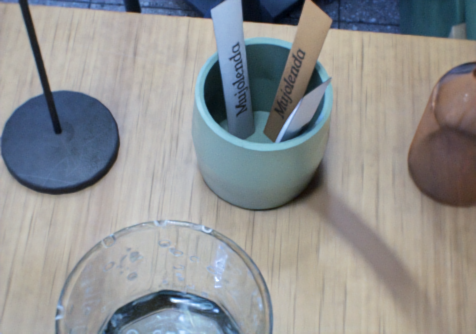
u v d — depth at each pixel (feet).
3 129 1.493
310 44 1.291
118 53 1.599
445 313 1.382
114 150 1.480
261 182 1.349
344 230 1.443
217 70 1.381
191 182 1.478
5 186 1.463
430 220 1.459
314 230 1.443
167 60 1.595
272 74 1.446
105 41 1.611
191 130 1.526
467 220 1.461
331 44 1.625
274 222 1.447
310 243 1.432
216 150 1.322
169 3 4.747
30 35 1.237
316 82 1.375
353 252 1.424
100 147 1.476
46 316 1.358
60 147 1.464
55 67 1.580
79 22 1.630
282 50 1.377
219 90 1.448
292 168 1.334
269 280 1.398
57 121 1.438
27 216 1.438
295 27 1.642
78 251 1.411
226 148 1.299
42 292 1.376
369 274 1.409
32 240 1.418
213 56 1.349
